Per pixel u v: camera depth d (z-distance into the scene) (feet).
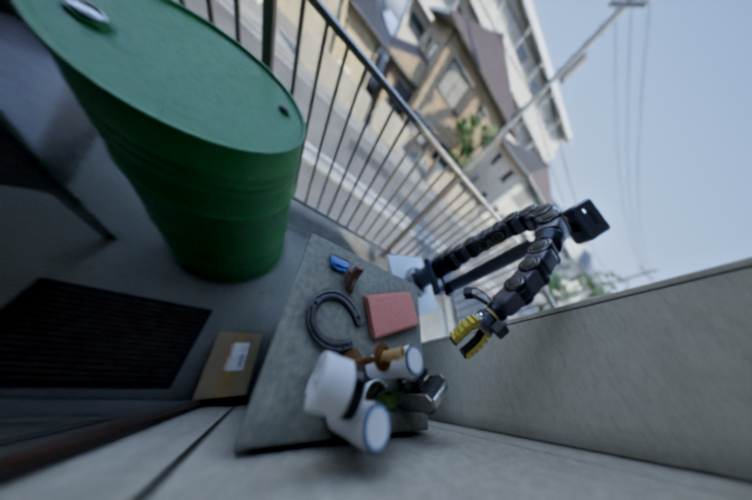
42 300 2.140
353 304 1.406
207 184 1.744
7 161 1.670
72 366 2.093
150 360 2.453
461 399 1.955
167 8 1.759
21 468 0.532
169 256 3.012
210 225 2.175
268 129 1.958
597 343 1.262
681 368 0.982
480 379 1.852
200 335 2.867
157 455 0.757
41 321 2.085
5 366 1.876
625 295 1.227
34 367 1.965
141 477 0.581
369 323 1.450
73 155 2.063
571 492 0.621
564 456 1.028
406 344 1.631
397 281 1.919
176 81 1.514
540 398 1.424
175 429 1.181
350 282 1.392
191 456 0.764
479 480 0.676
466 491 0.593
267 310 3.598
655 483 0.725
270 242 3.112
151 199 1.901
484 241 2.100
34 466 0.566
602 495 0.611
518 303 1.174
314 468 0.708
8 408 1.780
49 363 2.017
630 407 1.077
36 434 1.194
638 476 0.787
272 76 2.382
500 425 1.590
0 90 1.693
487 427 1.669
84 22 1.255
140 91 1.308
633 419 1.057
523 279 1.168
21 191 2.365
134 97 1.268
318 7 2.310
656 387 1.027
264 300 3.635
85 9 1.263
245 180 1.869
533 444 1.253
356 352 1.265
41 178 1.847
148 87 1.354
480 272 2.327
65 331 2.155
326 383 0.626
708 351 0.936
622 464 0.932
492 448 1.106
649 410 1.023
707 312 0.969
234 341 2.797
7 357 1.892
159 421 1.304
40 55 1.958
